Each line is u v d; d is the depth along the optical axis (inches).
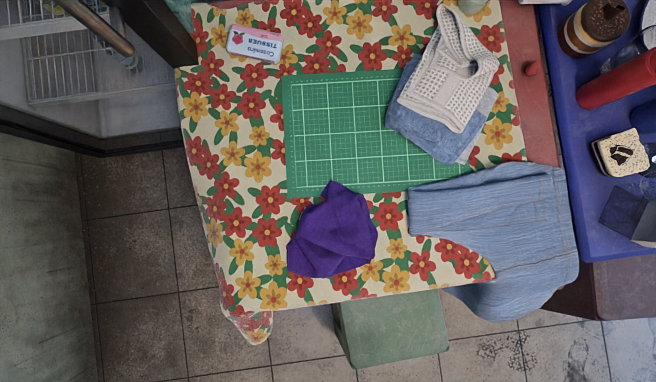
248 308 26.65
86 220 55.92
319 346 55.09
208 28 27.84
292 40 27.83
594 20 24.90
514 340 55.14
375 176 27.25
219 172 27.27
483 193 26.17
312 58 27.77
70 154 55.29
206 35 27.82
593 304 37.92
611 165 25.83
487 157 27.42
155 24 21.80
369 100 27.51
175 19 24.00
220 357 55.01
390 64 27.75
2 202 42.65
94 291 55.44
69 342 50.04
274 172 27.37
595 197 27.32
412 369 54.94
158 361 54.98
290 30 27.86
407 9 27.93
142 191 56.13
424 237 27.16
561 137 27.97
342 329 39.83
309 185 27.22
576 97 27.56
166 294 55.43
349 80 27.58
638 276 37.67
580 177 27.39
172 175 56.24
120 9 19.77
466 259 27.04
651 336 55.17
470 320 55.27
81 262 54.52
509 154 27.30
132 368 54.93
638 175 27.40
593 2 24.96
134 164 56.32
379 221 27.21
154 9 20.80
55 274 49.19
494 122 27.51
